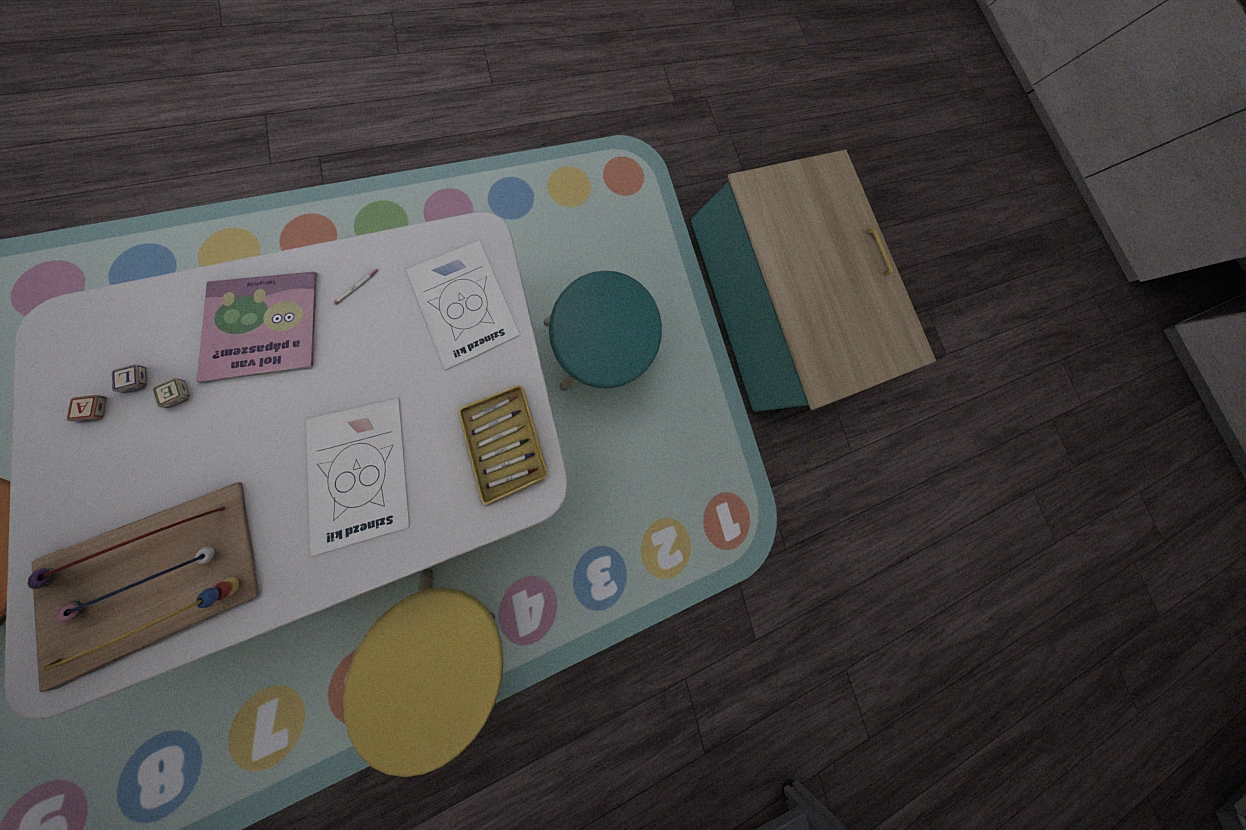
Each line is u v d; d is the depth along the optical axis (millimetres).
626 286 1604
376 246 1263
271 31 1909
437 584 1490
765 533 1747
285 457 1084
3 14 1711
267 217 1699
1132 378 2333
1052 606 1902
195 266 1605
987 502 1974
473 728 1179
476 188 1898
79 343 1064
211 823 1237
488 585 1518
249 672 1337
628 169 2072
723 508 1741
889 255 1783
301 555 1038
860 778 1583
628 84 2205
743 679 1594
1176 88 2193
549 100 2090
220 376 1092
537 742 1429
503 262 1323
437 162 1896
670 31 2352
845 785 1568
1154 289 2545
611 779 1441
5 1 1725
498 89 2052
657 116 2187
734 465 1795
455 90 2006
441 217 1834
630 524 1659
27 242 1523
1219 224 2143
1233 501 2246
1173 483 2202
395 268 1257
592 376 1493
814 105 2412
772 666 1624
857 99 2488
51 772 1204
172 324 1113
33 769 1199
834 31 2601
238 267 1178
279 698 1335
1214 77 2086
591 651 1525
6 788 1180
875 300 1711
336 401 1138
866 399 1994
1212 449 2310
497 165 1946
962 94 2673
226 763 1275
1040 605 1892
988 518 1954
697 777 1488
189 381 1087
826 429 1917
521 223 1895
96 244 1562
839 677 1659
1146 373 2362
